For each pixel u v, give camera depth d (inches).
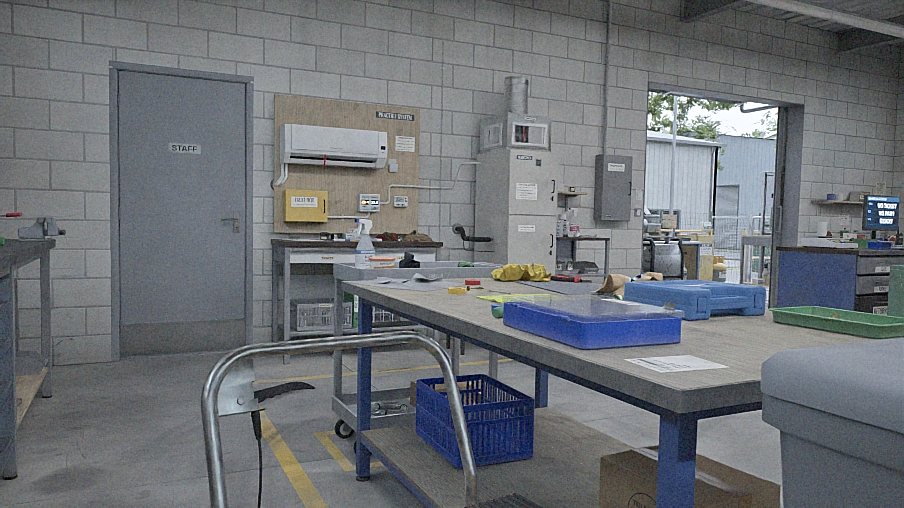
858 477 32.42
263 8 193.56
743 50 281.64
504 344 58.30
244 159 194.32
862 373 32.11
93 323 178.98
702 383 41.21
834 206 314.91
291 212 194.70
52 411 135.54
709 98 399.62
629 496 67.34
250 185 194.93
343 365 183.48
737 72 280.81
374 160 203.15
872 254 183.45
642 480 65.81
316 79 201.70
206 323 192.41
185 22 184.49
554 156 211.55
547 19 237.13
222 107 190.73
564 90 242.27
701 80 271.95
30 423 127.58
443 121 221.44
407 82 214.92
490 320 65.48
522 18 232.47
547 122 213.62
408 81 215.01
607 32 247.42
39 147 170.99
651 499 64.71
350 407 123.62
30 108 169.56
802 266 196.25
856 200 313.55
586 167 248.83
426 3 216.11
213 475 33.53
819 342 56.84
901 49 329.48
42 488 97.73
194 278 190.23
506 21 229.72
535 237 210.28
